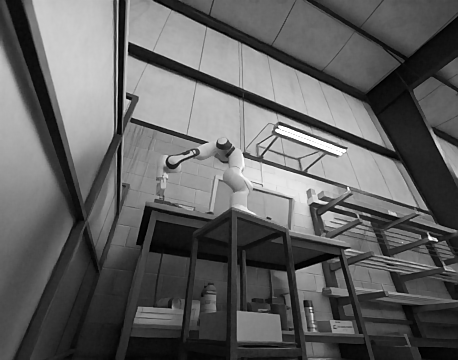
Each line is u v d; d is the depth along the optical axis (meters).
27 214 0.537
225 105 4.149
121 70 0.934
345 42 5.966
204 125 3.615
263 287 2.383
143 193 2.413
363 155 5.273
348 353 2.254
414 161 5.340
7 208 0.454
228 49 5.426
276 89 5.333
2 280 0.504
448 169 4.600
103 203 1.411
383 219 3.444
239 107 4.296
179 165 1.559
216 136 3.601
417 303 2.830
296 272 2.646
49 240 0.711
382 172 5.152
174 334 1.140
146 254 1.281
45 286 0.781
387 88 6.517
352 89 7.002
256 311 1.702
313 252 2.048
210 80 4.269
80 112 0.692
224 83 4.222
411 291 3.241
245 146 3.738
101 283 1.847
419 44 5.876
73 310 1.349
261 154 3.567
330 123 5.508
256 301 1.785
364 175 4.794
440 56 5.369
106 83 0.866
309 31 5.787
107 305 1.786
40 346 0.899
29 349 0.692
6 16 0.333
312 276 2.704
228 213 1.052
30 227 0.568
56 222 0.730
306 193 3.477
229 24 5.781
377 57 6.246
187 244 1.975
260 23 5.690
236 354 0.737
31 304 0.701
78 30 0.551
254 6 5.389
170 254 2.041
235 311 0.806
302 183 3.568
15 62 0.374
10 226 0.481
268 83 5.302
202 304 1.411
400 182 5.287
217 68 4.742
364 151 5.412
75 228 0.914
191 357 1.826
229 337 0.757
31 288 0.670
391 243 3.652
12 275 0.542
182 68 4.092
